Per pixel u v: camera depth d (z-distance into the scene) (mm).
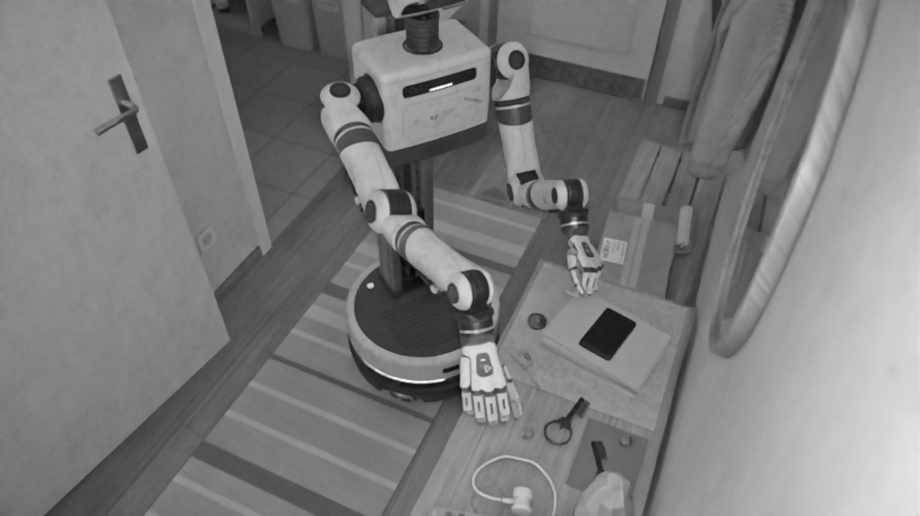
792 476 428
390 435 2240
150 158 1873
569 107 3637
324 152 3333
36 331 1767
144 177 1880
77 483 2105
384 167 1436
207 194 2400
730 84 1660
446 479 1286
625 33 3467
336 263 2800
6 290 1650
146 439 2226
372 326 2230
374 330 2218
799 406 466
